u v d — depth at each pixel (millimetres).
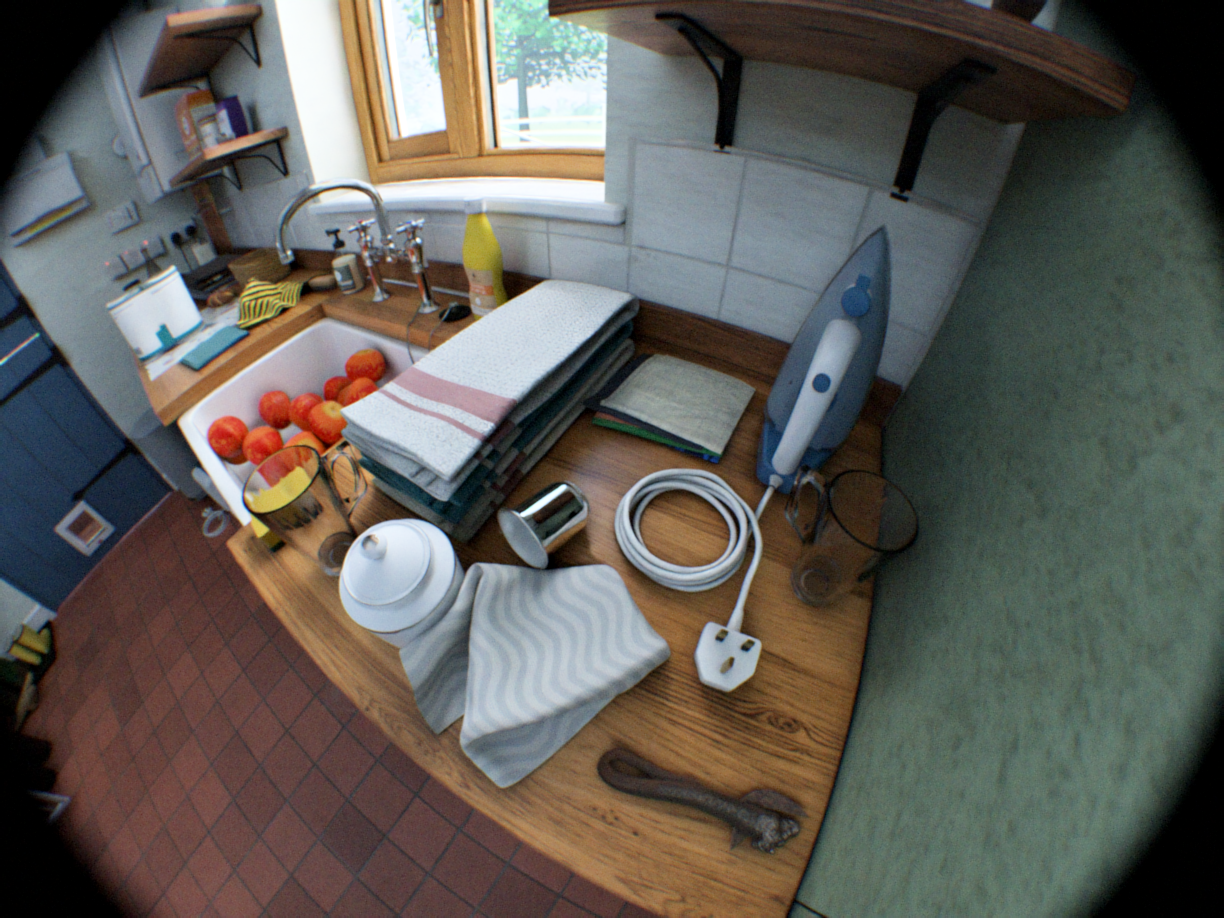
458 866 702
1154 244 79
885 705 228
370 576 244
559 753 252
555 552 373
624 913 643
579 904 659
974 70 126
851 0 121
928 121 230
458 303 746
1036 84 104
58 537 896
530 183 659
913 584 273
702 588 343
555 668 278
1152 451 82
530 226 597
